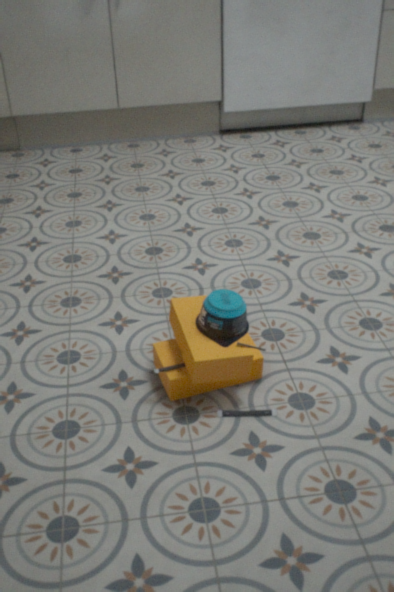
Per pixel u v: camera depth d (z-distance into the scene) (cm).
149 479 108.3
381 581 90.9
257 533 98.5
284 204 200.6
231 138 255.9
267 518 100.7
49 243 183.9
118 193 212.9
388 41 243.9
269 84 245.8
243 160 234.5
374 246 175.1
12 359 138.1
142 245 180.7
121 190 214.9
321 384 127.4
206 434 116.8
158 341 141.7
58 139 253.4
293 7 232.1
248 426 118.1
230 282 161.8
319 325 144.5
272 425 118.1
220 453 112.7
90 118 250.7
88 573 93.7
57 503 104.7
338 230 184.1
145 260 173.2
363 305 150.8
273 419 119.5
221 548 96.4
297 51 240.6
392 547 95.5
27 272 170.0
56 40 228.0
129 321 148.7
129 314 151.2
